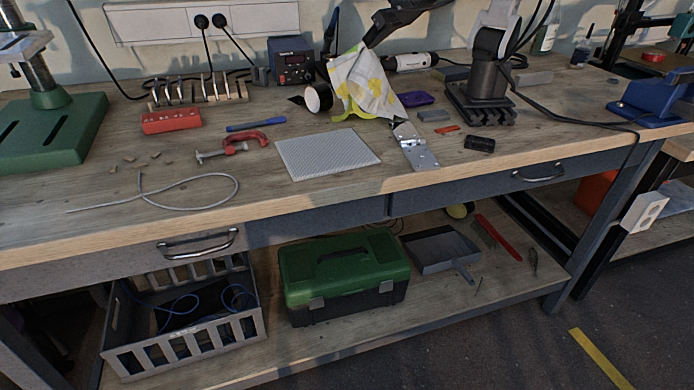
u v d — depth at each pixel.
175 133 0.793
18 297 0.631
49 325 1.178
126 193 0.621
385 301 1.188
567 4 1.377
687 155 1.000
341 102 0.933
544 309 1.481
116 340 0.996
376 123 0.840
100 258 0.636
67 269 0.628
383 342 1.175
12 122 0.754
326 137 0.774
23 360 0.726
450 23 1.273
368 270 1.099
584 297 1.522
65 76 1.005
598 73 1.127
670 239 1.473
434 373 1.276
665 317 1.464
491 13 0.780
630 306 1.504
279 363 1.050
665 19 1.140
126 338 1.067
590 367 1.298
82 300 1.468
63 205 0.594
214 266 1.338
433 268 1.304
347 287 1.079
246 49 1.112
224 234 0.692
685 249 1.768
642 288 1.578
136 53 1.026
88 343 1.354
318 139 0.767
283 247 1.173
